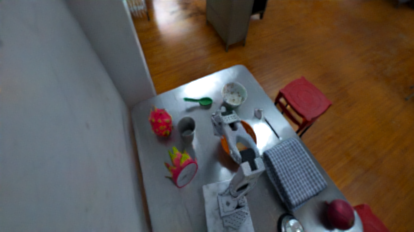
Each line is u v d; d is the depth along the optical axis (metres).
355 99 1.799
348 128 1.592
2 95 0.179
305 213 0.519
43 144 0.214
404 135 1.574
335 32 2.532
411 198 1.268
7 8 0.226
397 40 2.480
